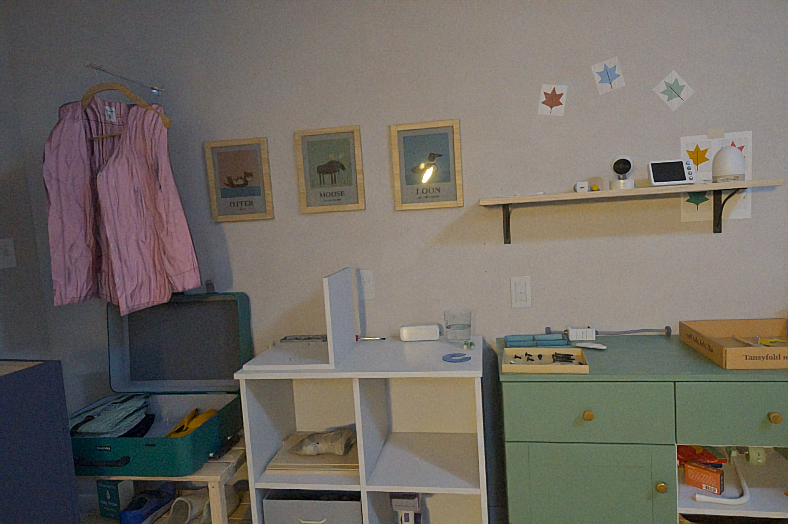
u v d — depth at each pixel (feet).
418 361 5.218
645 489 4.643
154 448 5.140
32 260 6.951
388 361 5.284
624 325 5.889
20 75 6.784
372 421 5.599
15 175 6.769
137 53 6.489
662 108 5.579
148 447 5.150
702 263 5.684
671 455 4.566
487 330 6.151
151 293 5.735
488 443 6.302
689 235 5.674
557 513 4.798
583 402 4.647
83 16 6.552
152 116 5.404
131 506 6.019
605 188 5.761
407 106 6.017
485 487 4.985
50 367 4.567
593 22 5.598
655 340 5.555
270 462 5.664
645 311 5.835
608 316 5.906
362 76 6.064
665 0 5.464
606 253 5.835
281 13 6.139
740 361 4.515
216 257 6.620
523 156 5.866
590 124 5.714
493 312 6.116
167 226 5.453
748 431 4.447
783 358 4.463
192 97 6.436
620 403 4.595
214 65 6.344
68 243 5.609
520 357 5.152
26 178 6.925
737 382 4.420
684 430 4.532
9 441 4.221
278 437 6.041
